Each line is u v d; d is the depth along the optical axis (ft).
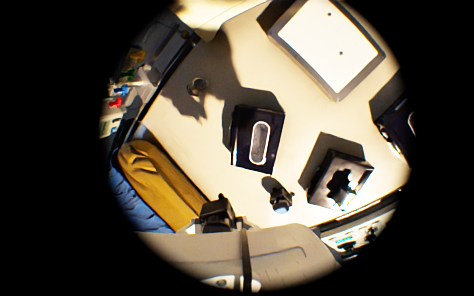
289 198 0.859
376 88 0.589
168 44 3.266
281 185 0.898
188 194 0.958
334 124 0.698
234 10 0.479
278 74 0.673
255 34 0.627
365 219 0.853
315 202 0.772
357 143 0.703
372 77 0.577
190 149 0.955
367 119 0.649
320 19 0.481
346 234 0.899
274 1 0.552
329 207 0.765
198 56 0.719
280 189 0.886
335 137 0.719
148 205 0.950
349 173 0.666
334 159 0.659
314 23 0.492
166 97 0.853
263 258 0.299
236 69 0.706
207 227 0.439
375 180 0.749
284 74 0.668
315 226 1.061
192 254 0.280
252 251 0.316
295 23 0.508
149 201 0.920
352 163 0.645
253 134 0.702
